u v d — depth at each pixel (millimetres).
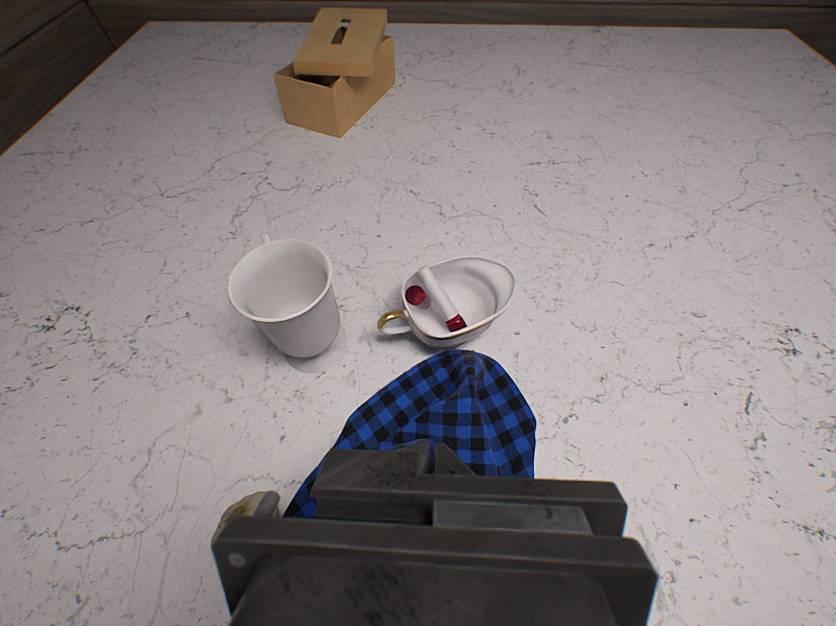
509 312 402
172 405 345
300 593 78
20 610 261
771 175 535
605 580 79
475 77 703
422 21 871
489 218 485
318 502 107
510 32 820
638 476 310
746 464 315
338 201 505
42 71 766
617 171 540
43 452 322
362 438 322
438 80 696
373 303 410
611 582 79
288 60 745
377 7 851
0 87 690
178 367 367
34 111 753
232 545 87
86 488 306
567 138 588
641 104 646
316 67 539
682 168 544
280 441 327
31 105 747
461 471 139
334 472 106
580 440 326
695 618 258
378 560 84
